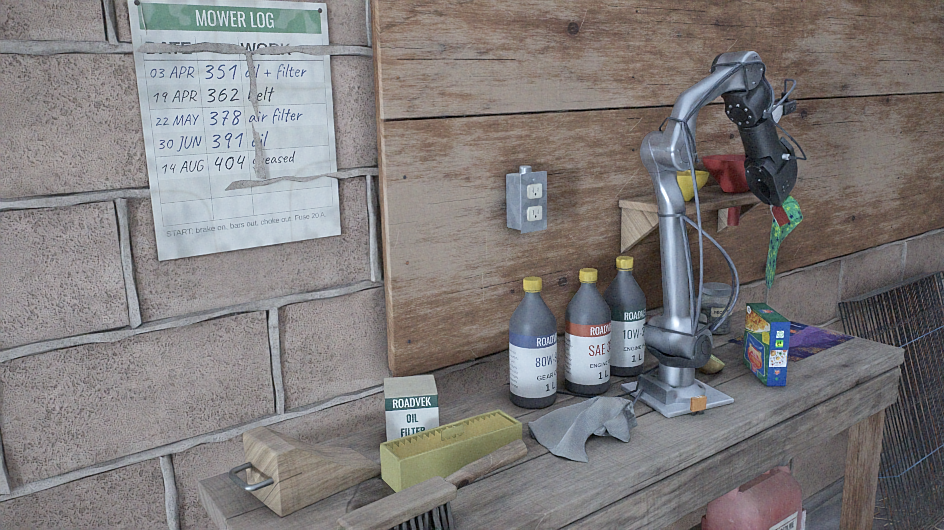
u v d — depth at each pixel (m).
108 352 1.098
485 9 1.321
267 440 1.048
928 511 2.357
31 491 1.065
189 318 1.151
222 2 1.105
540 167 1.460
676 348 1.337
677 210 1.276
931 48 2.327
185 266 1.144
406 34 1.237
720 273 1.871
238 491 1.098
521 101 1.404
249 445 1.065
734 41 1.748
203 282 1.164
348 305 1.322
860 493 1.649
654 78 1.608
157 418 1.157
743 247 1.911
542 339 1.323
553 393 1.363
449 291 1.380
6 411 1.032
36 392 1.050
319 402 1.319
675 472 1.188
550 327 1.328
